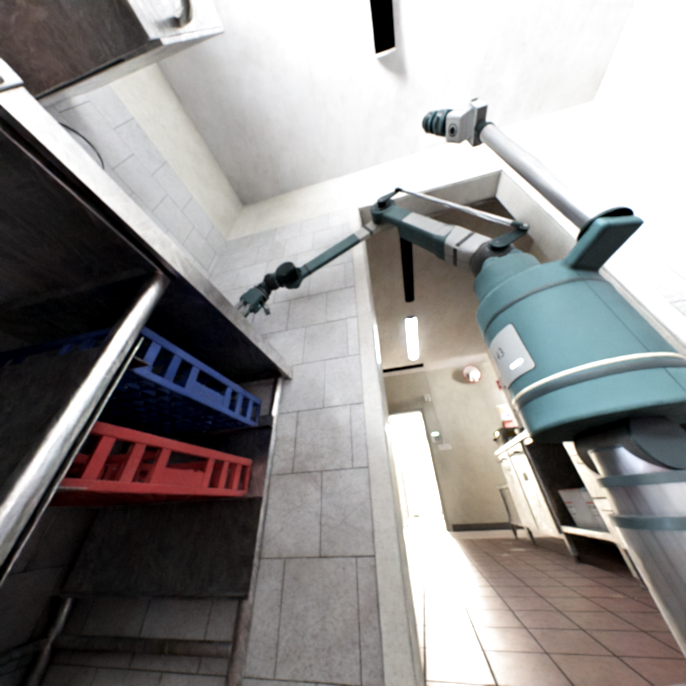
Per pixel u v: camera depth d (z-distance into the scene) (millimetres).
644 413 397
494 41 1474
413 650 517
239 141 1813
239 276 1526
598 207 495
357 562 618
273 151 1873
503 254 711
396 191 1083
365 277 1213
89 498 562
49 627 663
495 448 4567
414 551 2580
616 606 1084
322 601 593
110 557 724
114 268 549
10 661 590
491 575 1623
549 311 504
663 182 1108
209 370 676
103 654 636
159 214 1309
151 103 1391
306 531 682
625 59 1479
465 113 908
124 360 429
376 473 710
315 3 1334
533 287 545
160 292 509
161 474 497
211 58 1477
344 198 1792
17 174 394
